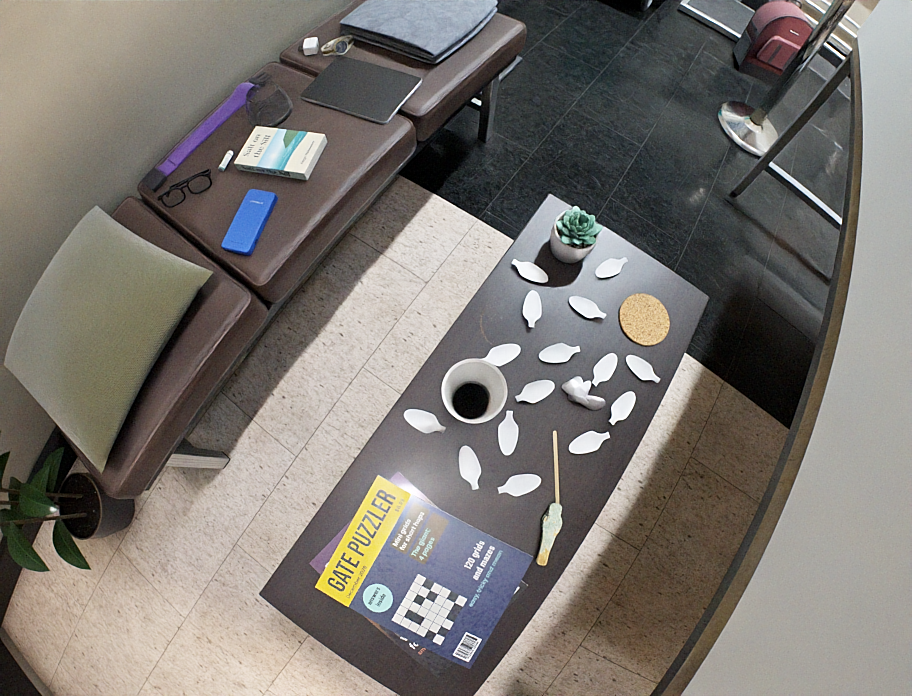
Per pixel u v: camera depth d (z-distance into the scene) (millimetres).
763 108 1366
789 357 1217
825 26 923
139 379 628
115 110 675
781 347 1226
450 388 647
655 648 954
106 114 661
